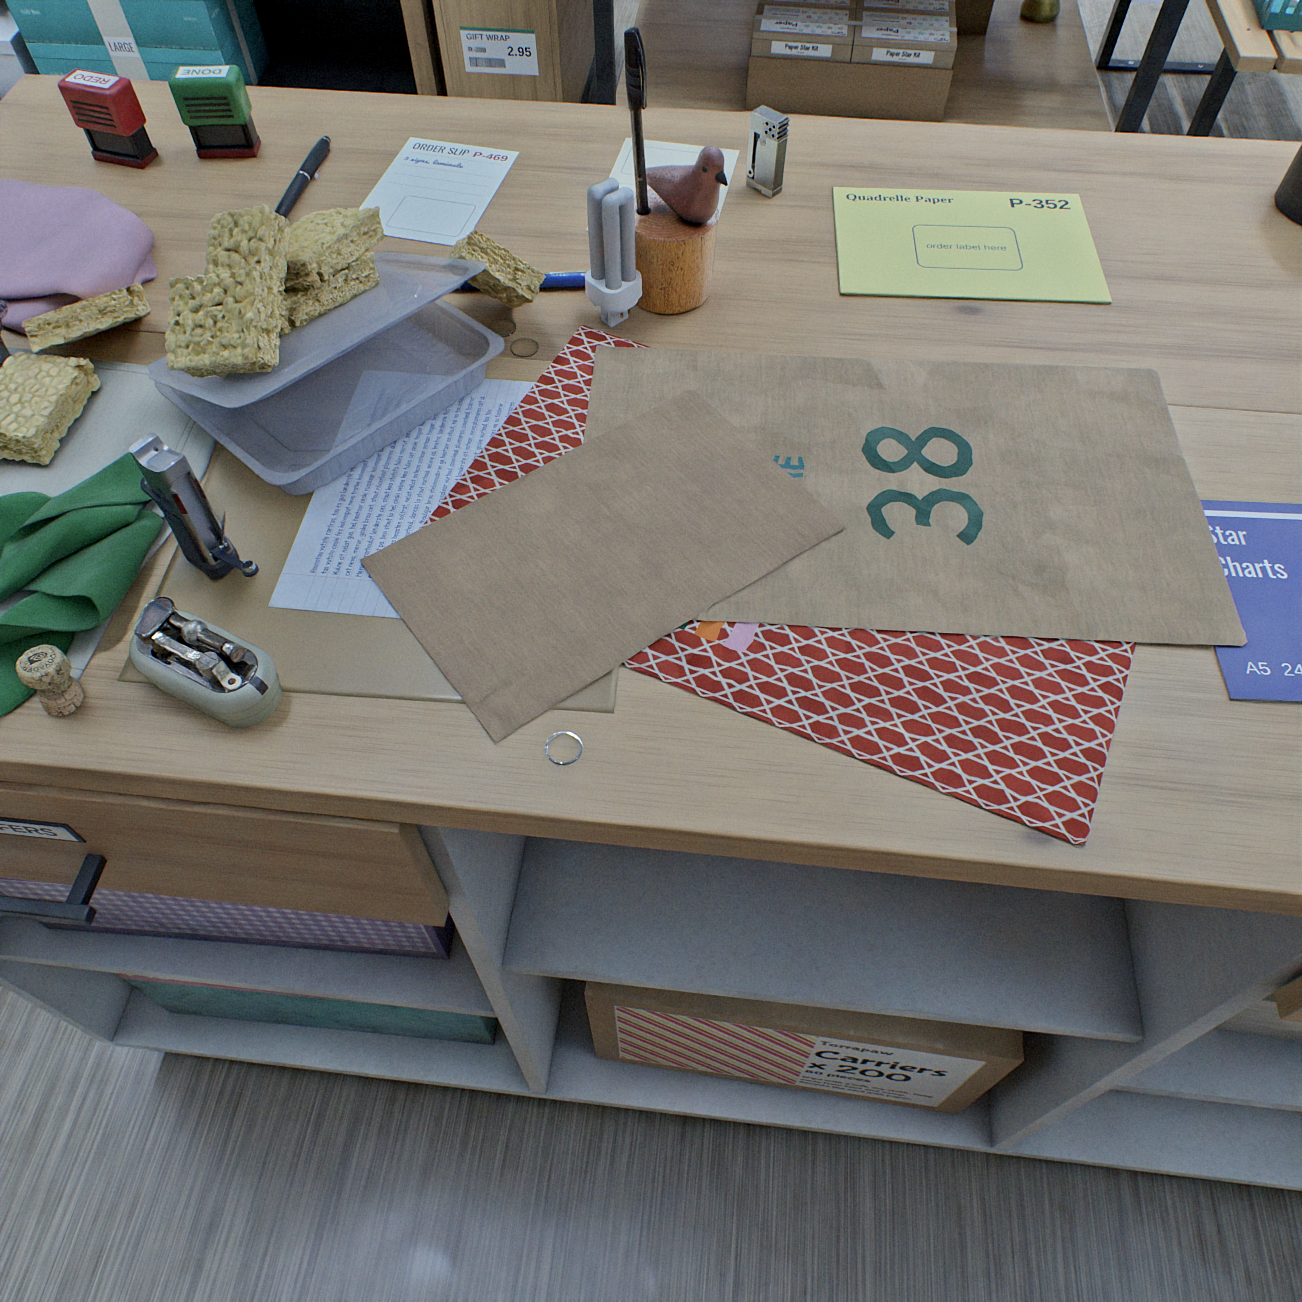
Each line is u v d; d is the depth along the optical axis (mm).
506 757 547
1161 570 612
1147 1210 1216
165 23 2182
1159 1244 1196
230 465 671
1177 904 766
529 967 834
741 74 2261
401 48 2485
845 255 791
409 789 536
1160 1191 1227
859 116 2149
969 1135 1165
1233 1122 1171
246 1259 1193
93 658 585
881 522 637
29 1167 1250
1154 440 677
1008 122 2141
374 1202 1226
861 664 578
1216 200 835
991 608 598
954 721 556
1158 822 523
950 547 625
